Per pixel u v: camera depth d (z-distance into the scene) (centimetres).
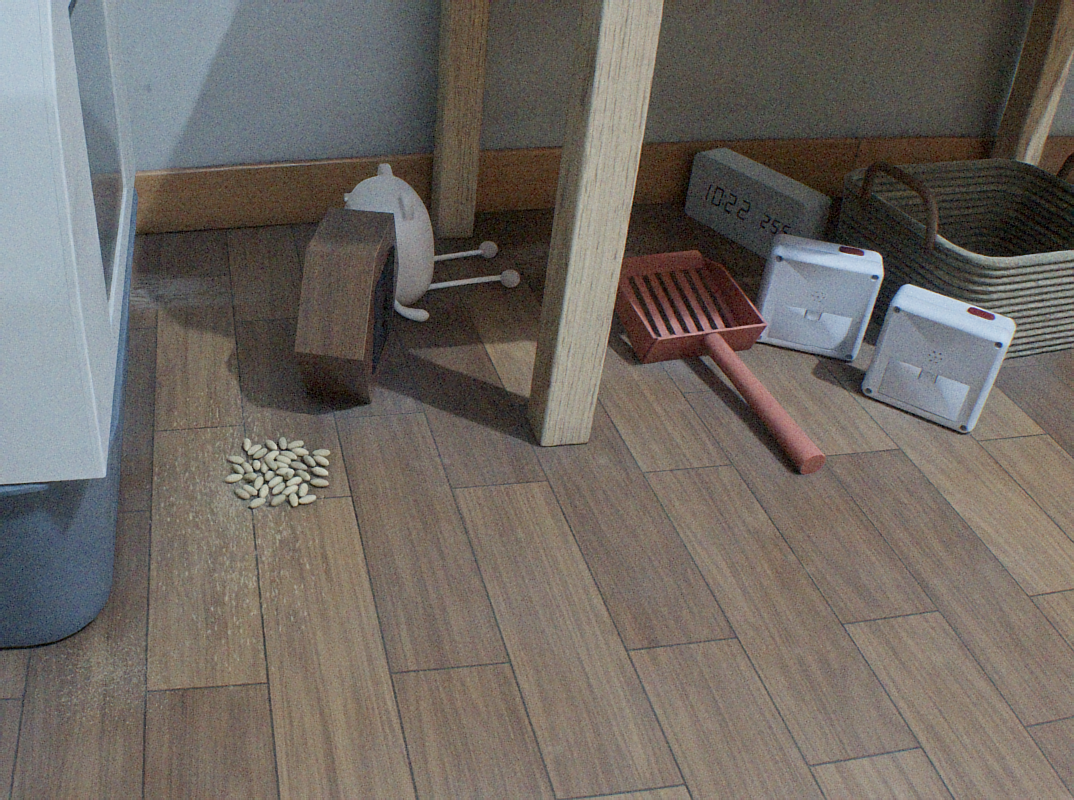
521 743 50.4
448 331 84.7
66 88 42.7
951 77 98.0
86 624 58.3
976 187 86.7
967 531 60.6
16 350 44.1
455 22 86.8
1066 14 87.1
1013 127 95.9
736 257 93.7
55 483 48.2
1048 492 63.0
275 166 100.0
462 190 96.3
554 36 94.7
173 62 94.6
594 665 54.4
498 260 95.2
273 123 98.6
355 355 70.0
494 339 83.3
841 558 59.7
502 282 90.1
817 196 88.3
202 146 99.6
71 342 44.0
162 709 53.6
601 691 52.8
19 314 43.2
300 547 63.7
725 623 56.1
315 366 72.7
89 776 50.2
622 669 54.0
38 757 51.3
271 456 71.0
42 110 39.8
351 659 55.9
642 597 58.3
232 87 96.3
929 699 50.2
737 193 94.6
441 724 51.8
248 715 53.0
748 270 91.4
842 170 102.8
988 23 94.5
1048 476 64.4
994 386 73.8
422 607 58.9
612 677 53.6
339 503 67.1
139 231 103.4
